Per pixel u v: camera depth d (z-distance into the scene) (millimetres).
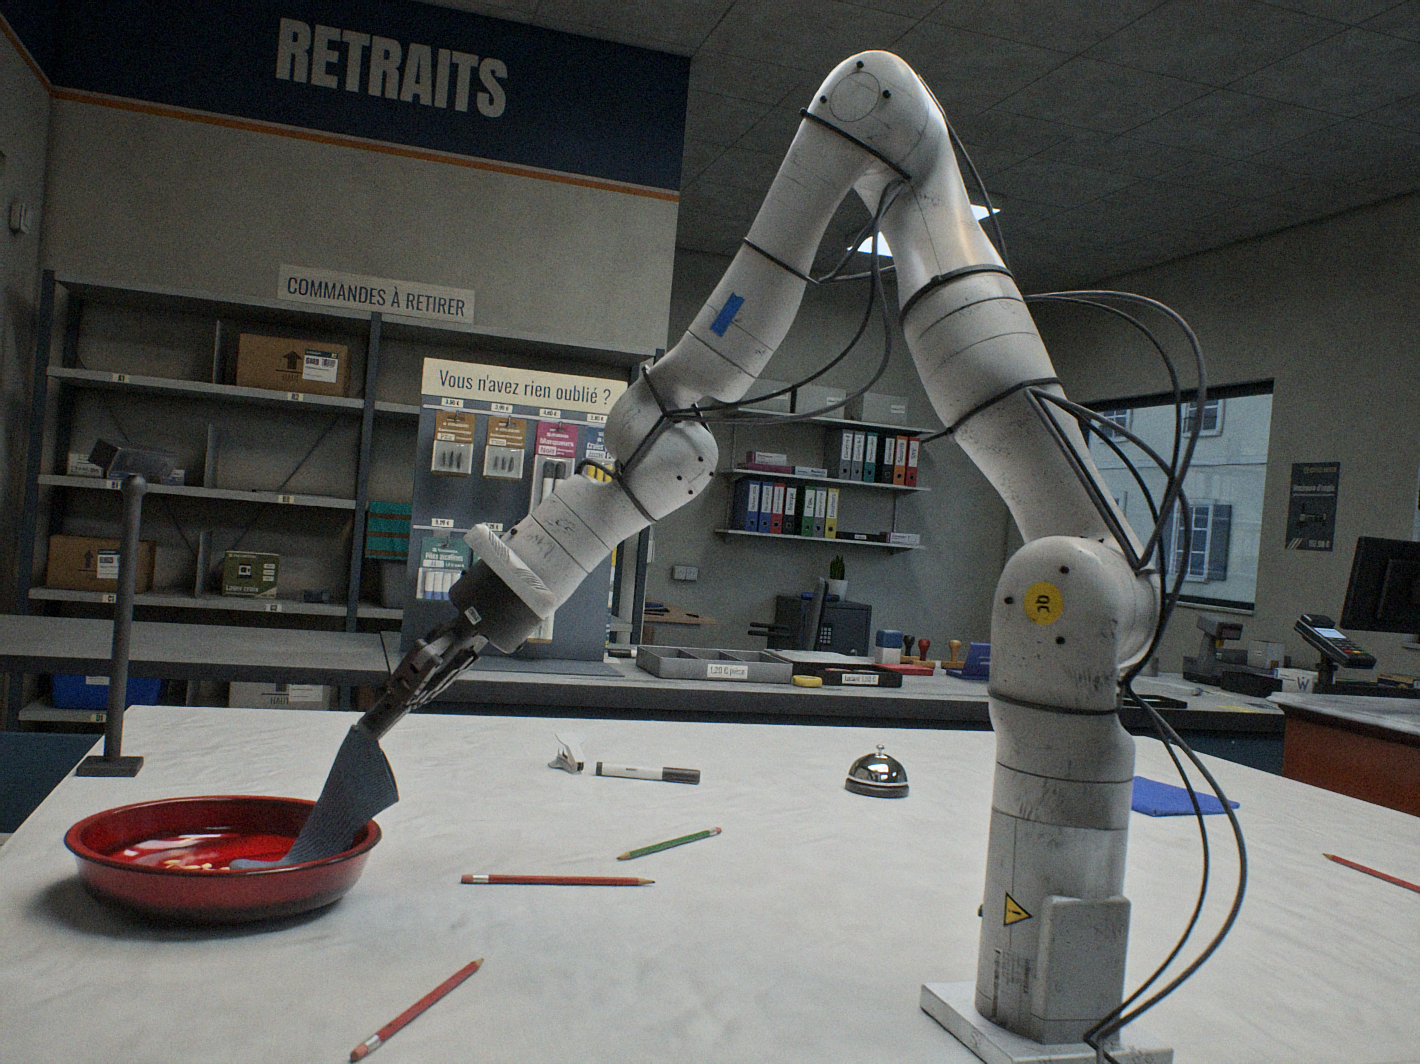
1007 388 856
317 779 1405
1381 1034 892
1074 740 781
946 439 8193
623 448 1000
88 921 899
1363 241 5563
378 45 4152
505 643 978
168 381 3627
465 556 2228
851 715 2249
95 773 1328
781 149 5464
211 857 1028
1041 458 864
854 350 7973
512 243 4309
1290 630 5800
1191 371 6637
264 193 4060
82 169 3896
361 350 4168
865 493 8028
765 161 5662
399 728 1760
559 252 4360
